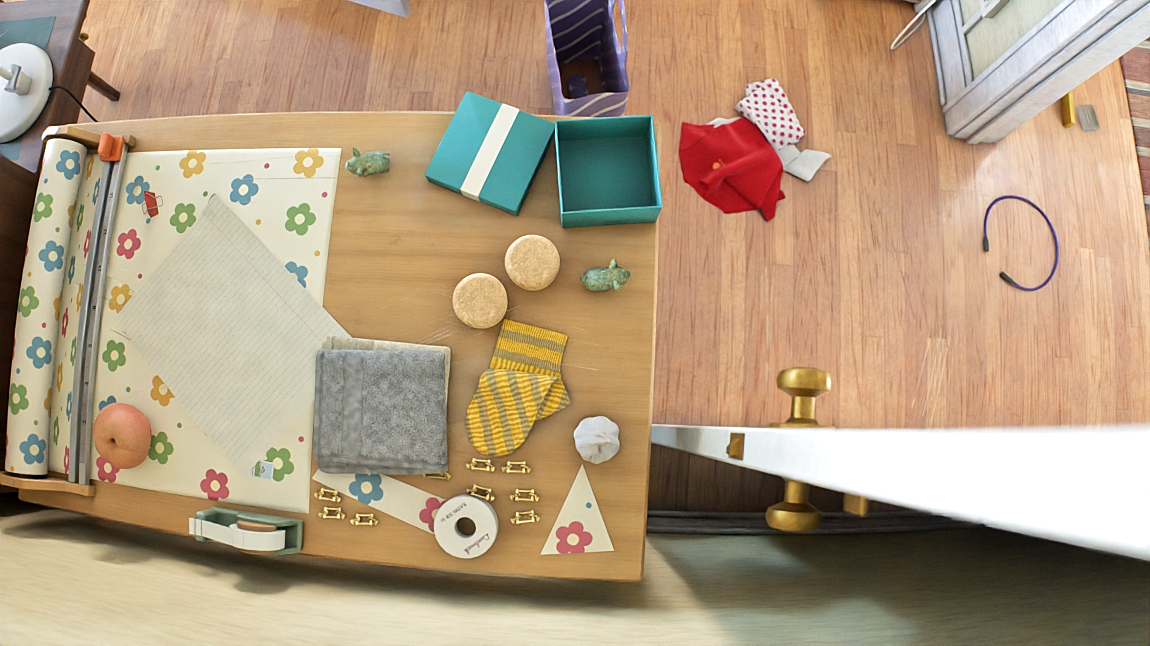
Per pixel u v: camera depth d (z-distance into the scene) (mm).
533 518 782
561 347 811
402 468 779
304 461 796
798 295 1596
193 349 812
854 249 1611
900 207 1626
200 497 789
